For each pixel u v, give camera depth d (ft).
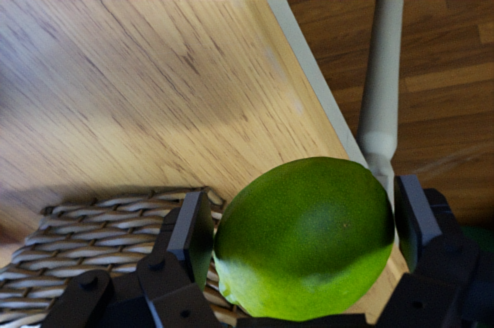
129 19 0.817
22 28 0.885
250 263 0.570
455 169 5.041
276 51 0.839
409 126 4.660
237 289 0.599
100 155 1.178
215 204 1.210
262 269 0.565
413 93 4.319
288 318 0.588
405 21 3.758
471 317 0.473
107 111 1.031
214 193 1.198
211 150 1.072
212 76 0.885
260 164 1.079
